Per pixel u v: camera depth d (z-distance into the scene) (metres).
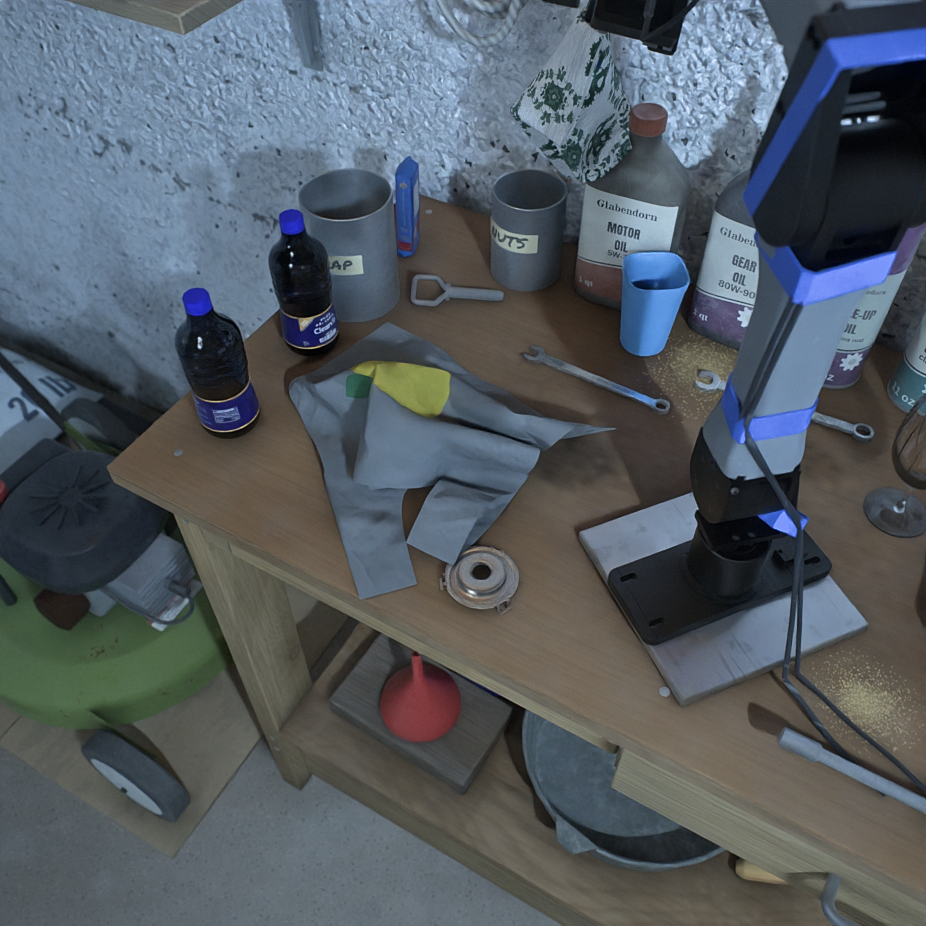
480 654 0.757
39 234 1.824
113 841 1.477
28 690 1.499
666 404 0.940
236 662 1.217
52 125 1.551
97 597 1.522
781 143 0.493
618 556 0.806
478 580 0.783
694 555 0.757
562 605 0.788
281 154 1.316
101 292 1.865
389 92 1.148
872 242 0.529
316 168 1.300
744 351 0.614
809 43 0.453
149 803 1.414
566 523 0.845
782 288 0.545
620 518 0.833
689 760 0.697
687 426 0.925
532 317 1.036
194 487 0.876
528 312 1.042
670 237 0.949
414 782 1.294
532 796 1.280
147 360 1.972
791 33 0.493
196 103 1.336
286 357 0.995
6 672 1.516
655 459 0.896
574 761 1.310
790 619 0.716
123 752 1.372
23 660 1.517
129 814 1.498
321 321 0.957
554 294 1.063
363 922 1.396
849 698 0.730
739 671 0.732
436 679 1.298
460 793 1.278
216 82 1.289
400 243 1.099
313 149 1.279
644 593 0.769
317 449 0.907
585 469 0.888
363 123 1.201
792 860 0.729
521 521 0.847
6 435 1.941
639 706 0.726
